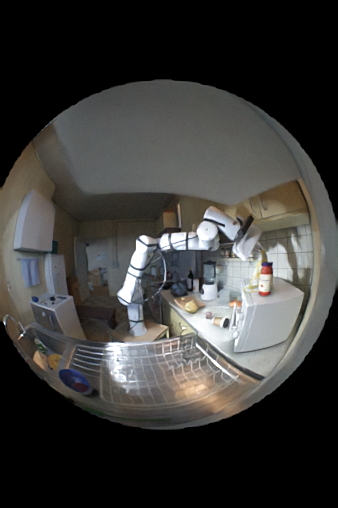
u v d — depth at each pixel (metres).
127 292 0.788
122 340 0.744
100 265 6.074
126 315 2.552
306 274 0.279
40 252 1.138
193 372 0.264
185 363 0.346
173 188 0.253
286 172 0.073
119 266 4.150
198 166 0.167
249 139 0.060
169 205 2.908
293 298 0.205
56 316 0.705
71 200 2.101
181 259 2.227
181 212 1.495
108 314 1.766
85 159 0.108
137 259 0.773
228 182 0.205
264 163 0.097
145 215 4.172
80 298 2.846
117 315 2.509
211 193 0.269
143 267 0.802
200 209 1.077
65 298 1.065
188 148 0.122
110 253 4.077
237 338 0.350
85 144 0.075
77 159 0.099
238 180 0.187
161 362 0.348
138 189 0.251
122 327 0.954
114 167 0.155
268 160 0.082
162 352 0.440
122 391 0.150
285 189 0.249
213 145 0.106
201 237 0.554
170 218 2.313
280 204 0.321
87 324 1.842
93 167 0.137
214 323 0.615
